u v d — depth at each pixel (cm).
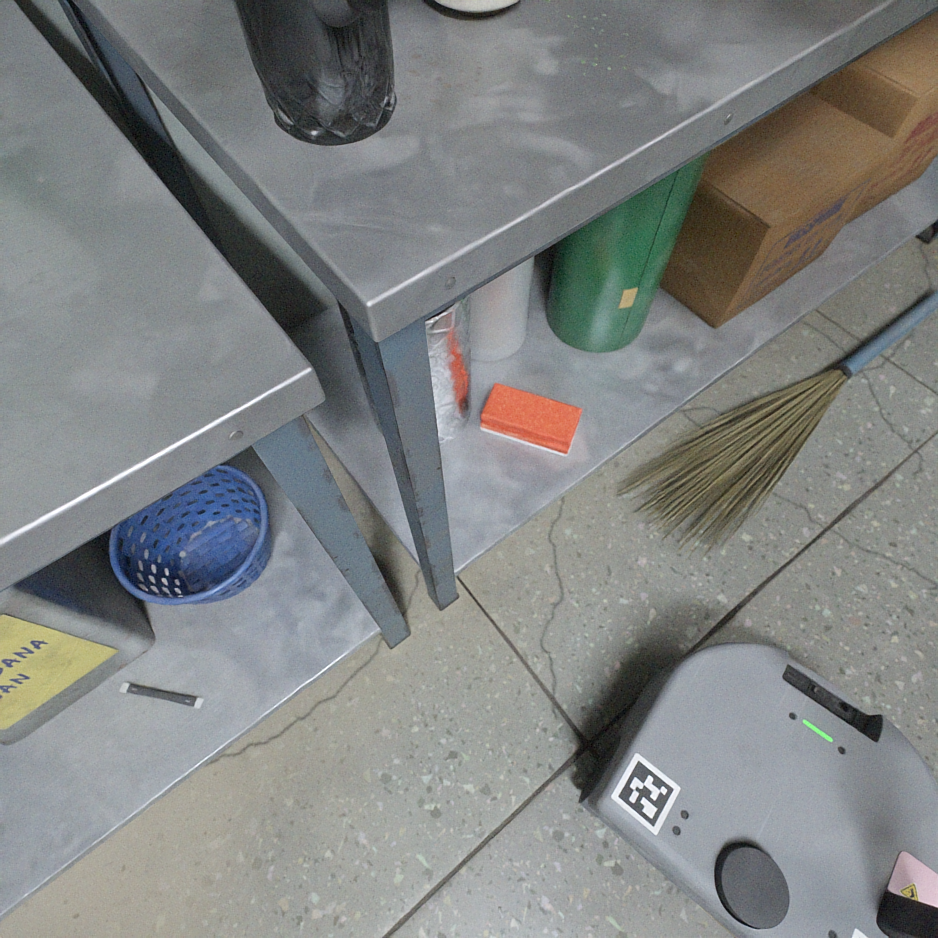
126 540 77.8
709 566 98.7
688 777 70.4
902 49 97.4
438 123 34.6
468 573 98.5
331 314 107.9
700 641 93.3
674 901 78.2
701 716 73.4
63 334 30.2
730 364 101.7
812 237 100.2
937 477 105.9
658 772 70.7
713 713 73.6
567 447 92.3
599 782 75.0
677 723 73.1
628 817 68.7
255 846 81.4
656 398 98.7
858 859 66.9
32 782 73.8
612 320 95.4
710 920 77.3
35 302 31.1
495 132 34.2
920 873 66.3
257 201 34.2
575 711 88.5
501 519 88.9
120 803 72.5
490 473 92.5
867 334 120.7
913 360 117.6
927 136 106.0
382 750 86.4
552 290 99.4
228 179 82.3
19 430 27.6
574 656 92.2
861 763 71.1
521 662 92.1
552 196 31.7
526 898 78.4
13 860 70.2
